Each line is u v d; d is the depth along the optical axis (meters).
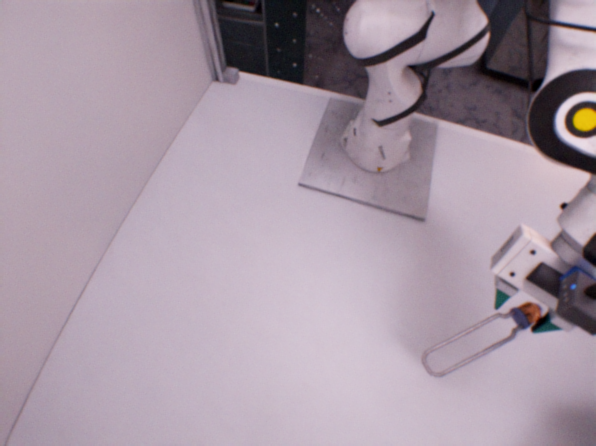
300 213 0.755
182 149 0.841
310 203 0.767
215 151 0.837
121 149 0.666
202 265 0.696
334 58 2.342
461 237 0.729
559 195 0.784
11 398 0.525
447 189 0.788
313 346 0.622
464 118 2.081
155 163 0.806
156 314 0.648
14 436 0.532
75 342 0.618
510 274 0.334
